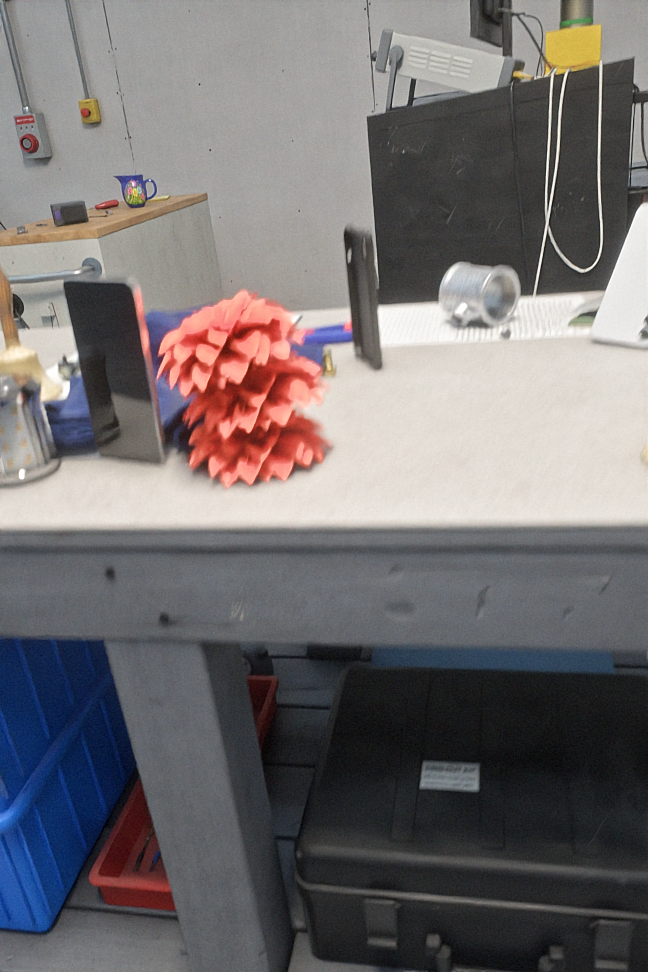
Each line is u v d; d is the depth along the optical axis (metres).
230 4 3.586
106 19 3.706
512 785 0.877
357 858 0.815
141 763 0.730
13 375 0.716
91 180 4.043
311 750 1.198
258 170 3.876
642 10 3.321
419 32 3.501
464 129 1.889
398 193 2.000
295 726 1.250
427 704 1.010
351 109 3.684
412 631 0.610
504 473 0.623
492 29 2.166
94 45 3.764
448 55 1.869
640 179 3.008
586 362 0.856
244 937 0.814
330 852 0.824
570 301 1.111
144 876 1.020
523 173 1.890
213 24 3.634
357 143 3.743
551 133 1.835
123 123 3.894
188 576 0.626
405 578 0.591
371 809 0.867
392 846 0.820
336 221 3.914
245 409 0.644
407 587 0.594
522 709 0.984
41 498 0.675
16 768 0.893
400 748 0.945
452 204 1.971
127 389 0.689
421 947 0.851
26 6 3.743
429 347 0.974
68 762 1.003
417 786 0.886
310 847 0.831
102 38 3.744
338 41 3.573
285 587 0.614
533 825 0.826
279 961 0.873
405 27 3.502
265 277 4.099
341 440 0.724
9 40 3.768
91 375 0.701
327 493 0.624
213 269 3.712
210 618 0.640
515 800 0.857
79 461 0.745
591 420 0.704
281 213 3.945
